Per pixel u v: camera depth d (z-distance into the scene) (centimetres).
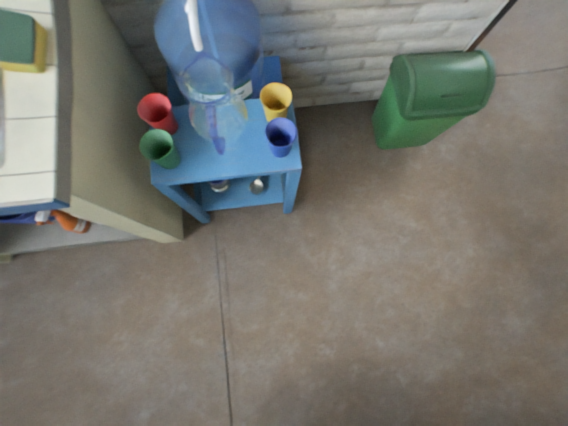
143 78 116.7
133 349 135.2
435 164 158.4
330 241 148.3
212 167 88.4
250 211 149.5
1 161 59.6
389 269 146.9
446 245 150.4
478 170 158.8
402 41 122.9
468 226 152.7
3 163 59.7
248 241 146.6
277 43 114.9
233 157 89.3
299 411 133.2
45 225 137.2
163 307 139.2
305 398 134.3
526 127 165.0
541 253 151.6
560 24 177.9
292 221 149.4
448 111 120.2
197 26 60.5
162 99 82.3
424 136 145.9
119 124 91.8
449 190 156.0
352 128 160.4
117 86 93.1
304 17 104.8
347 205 152.2
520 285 148.1
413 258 148.4
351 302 143.2
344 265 146.4
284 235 147.9
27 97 62.8
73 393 130.9
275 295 142.3
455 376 138.7
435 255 149.2
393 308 143.5
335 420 133.1
